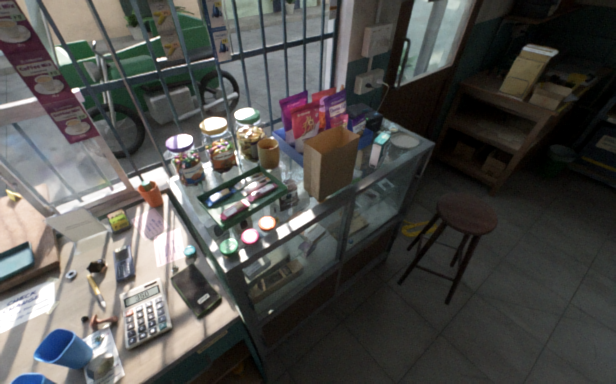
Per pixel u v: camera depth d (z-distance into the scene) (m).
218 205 0.906
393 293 1.709
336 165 0.859
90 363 0.587
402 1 1.267
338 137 0.926
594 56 2.365
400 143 1.171
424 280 1.773
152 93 2.845
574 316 1.604
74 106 0.669
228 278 0.762
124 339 0.665
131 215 0.958
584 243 1.980
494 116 2.389
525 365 1.423
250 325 1.039
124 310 0.703
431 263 1.864
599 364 1.426
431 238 1.440
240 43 0.987
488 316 1.605
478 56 2.103
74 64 0.740
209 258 1.311
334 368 1.416
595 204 2.264
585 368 1.413
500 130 2.215
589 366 1.419
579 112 2.599
